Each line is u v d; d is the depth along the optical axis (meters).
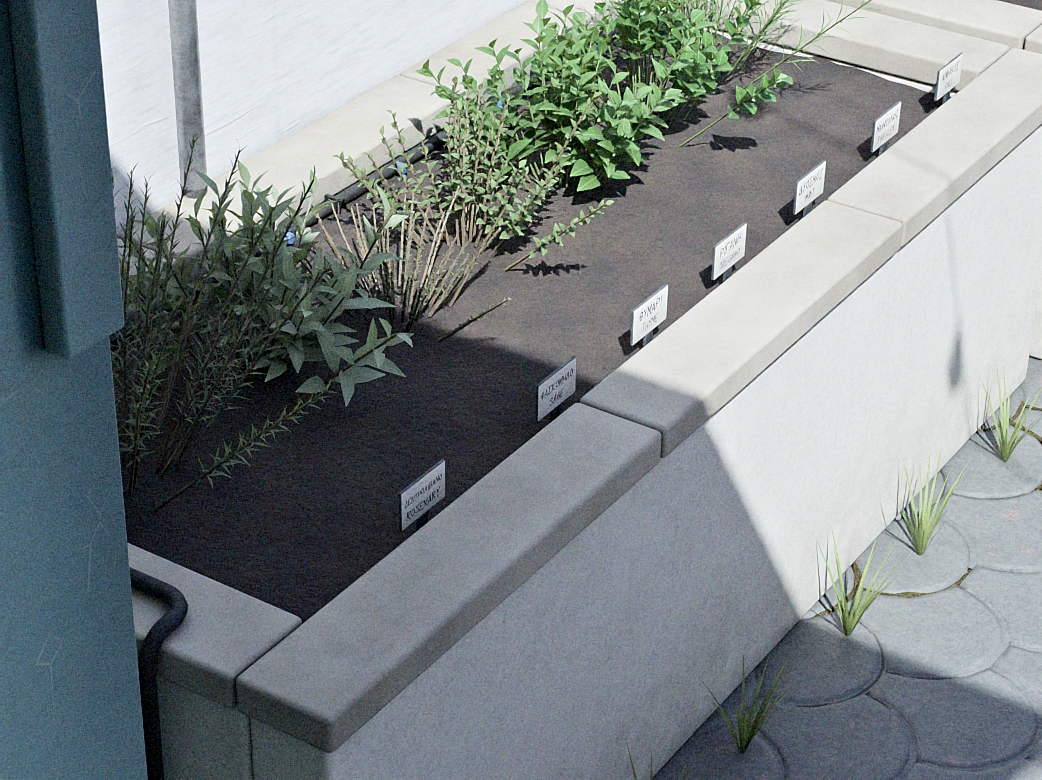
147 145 2.767
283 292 2.492
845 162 3.047
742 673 2.837
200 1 2.770
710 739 2.762
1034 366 3.500
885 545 3.103
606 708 2.523
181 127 2.762
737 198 2.962
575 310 2.701
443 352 2.636
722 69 3.012
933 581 3.036
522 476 2.327
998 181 3.086
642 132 2.885
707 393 2.470
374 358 2.401
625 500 2.404
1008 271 3.236
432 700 2.177
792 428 2.734
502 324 2.680
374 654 2.082
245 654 2.080
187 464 2.428
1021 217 3.212
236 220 2.782
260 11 2.873
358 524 2.341
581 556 2.355
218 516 2.349
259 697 2.044
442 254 2.825
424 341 2.652
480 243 2.841
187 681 2.089
